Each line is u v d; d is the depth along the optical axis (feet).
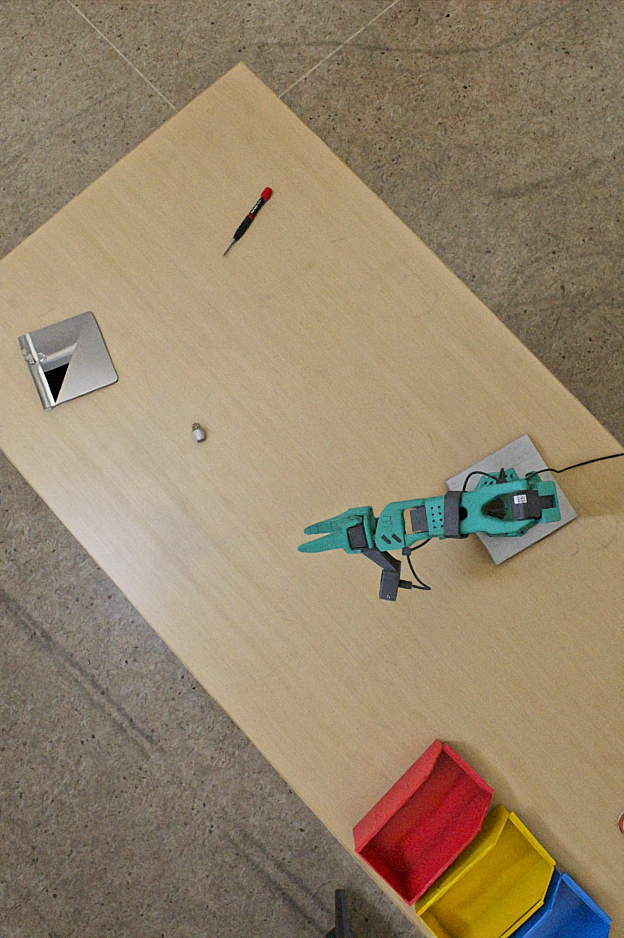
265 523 3.334
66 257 3.509
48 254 3.511
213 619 3.274
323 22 6.436
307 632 3.267
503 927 2.905
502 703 3.225
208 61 6.380
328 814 3.159
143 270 3.500
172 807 5.516
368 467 3.370
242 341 3.452
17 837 5.479
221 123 3.608
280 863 5.461
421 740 3.203
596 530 3.332
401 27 6.431
